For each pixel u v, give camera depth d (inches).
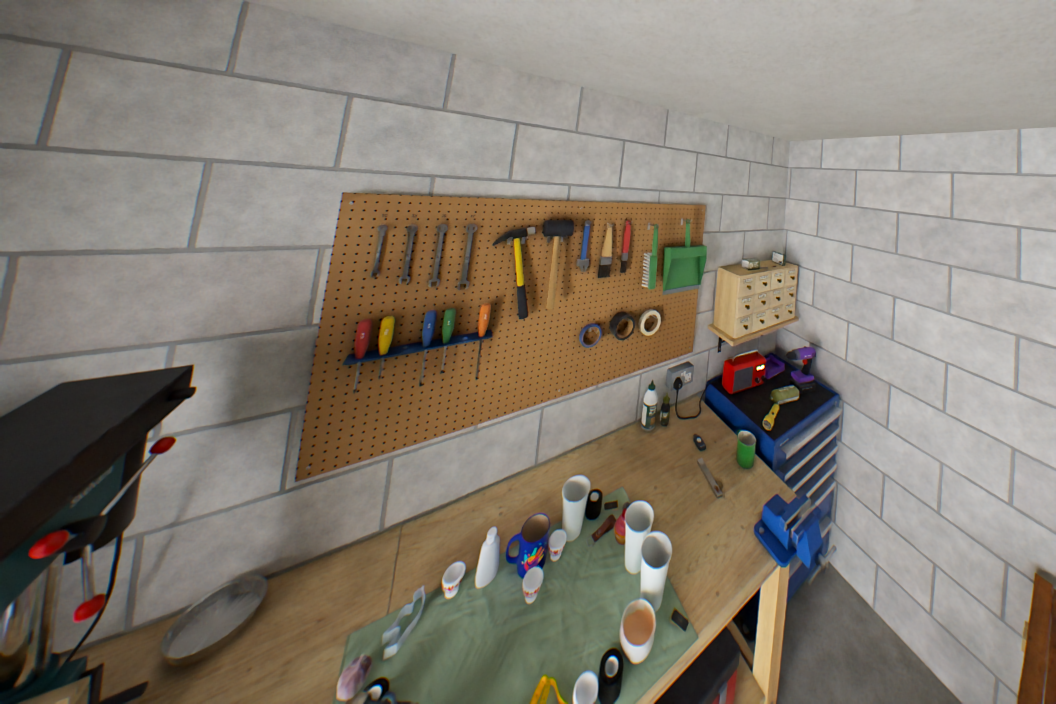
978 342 49.96
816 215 76.68
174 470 26.52
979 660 43.73
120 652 23.29
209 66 28.30
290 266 31.26
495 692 24.32
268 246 30.38
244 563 28.69
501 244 42.19
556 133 47.76
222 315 28.53
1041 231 45.94
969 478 48.29
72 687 16.42
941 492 50.75
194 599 26.77
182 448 26.85
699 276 61.13
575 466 45.70
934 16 21.79
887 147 65.46
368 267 34.16
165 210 26.71
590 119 51.10
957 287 53.16
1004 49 25.18
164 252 26.63
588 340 49.39
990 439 47.10
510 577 32.05
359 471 33.93
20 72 22.58
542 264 45.36
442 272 38.21
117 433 18.65
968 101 38.83
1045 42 23.41
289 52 31.41
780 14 23.70
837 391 66.95
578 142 49.83
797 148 83.67
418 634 27.11
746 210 74.45
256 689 22.77
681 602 31.35
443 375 38.05
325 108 32.96
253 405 29.50
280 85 31.02
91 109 24.51
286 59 31.28
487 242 41.19
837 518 63.08
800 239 79.39
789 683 45.90
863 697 44.73
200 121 27.96
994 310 48.97
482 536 35.56
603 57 36.41
